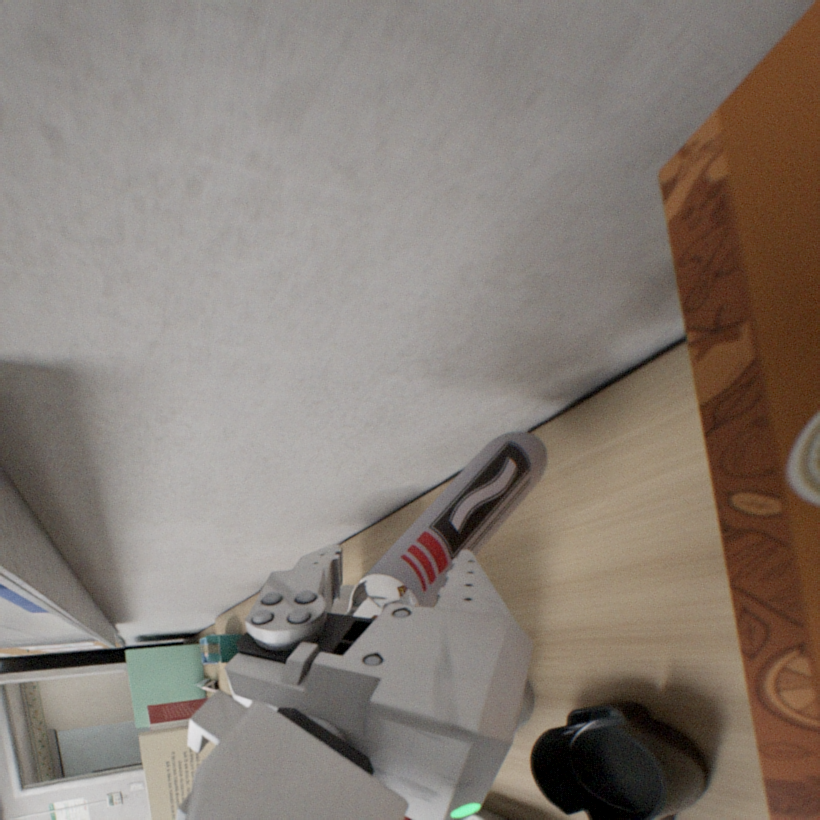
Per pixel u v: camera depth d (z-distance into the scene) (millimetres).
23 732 4084
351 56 69
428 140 81
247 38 66
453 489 148
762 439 57
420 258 106
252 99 73
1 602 488
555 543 192
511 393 171
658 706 162
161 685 1469
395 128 79
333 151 82
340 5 63
